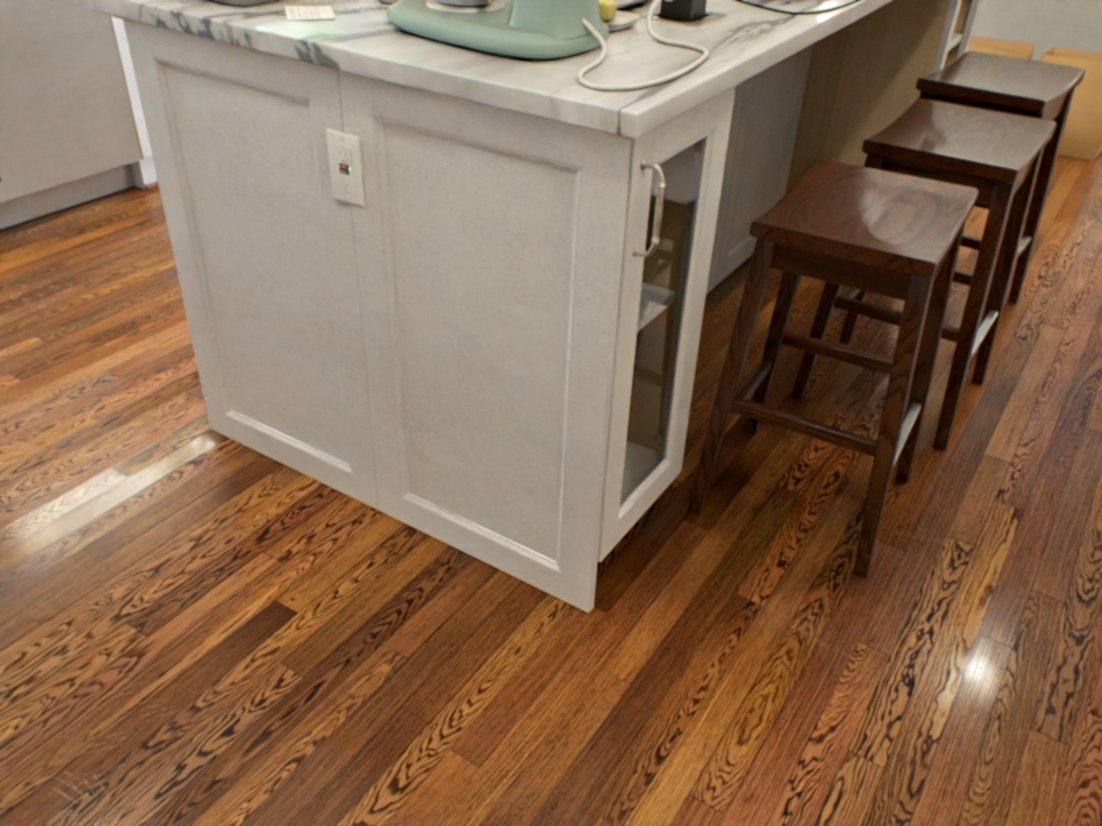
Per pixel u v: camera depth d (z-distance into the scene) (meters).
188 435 2.133
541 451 1.601
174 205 1.835
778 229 1.566
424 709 1.534
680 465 1.880
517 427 1.606
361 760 1.454
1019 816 1.415
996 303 2.277
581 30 1.372
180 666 1.594
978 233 3.221
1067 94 2.437
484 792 1.415
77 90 2.972
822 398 2.341
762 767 1.466
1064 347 2.587
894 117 2.822
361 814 1.381
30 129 2.890
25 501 1.931
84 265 2.816
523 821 1.378
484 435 1.662
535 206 1.370
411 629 1.674
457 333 1.581
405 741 1.484
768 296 2.792
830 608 1.749
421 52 1.383
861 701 1.577
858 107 2.865
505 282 1.469
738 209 2.805
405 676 1.588
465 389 1.634
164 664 1.597
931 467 2.119
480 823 1.374
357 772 1.437
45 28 2.833
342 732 1.494
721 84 1.357
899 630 1.710
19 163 2.896
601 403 1.465
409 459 1.814
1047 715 1.568
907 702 1.578
